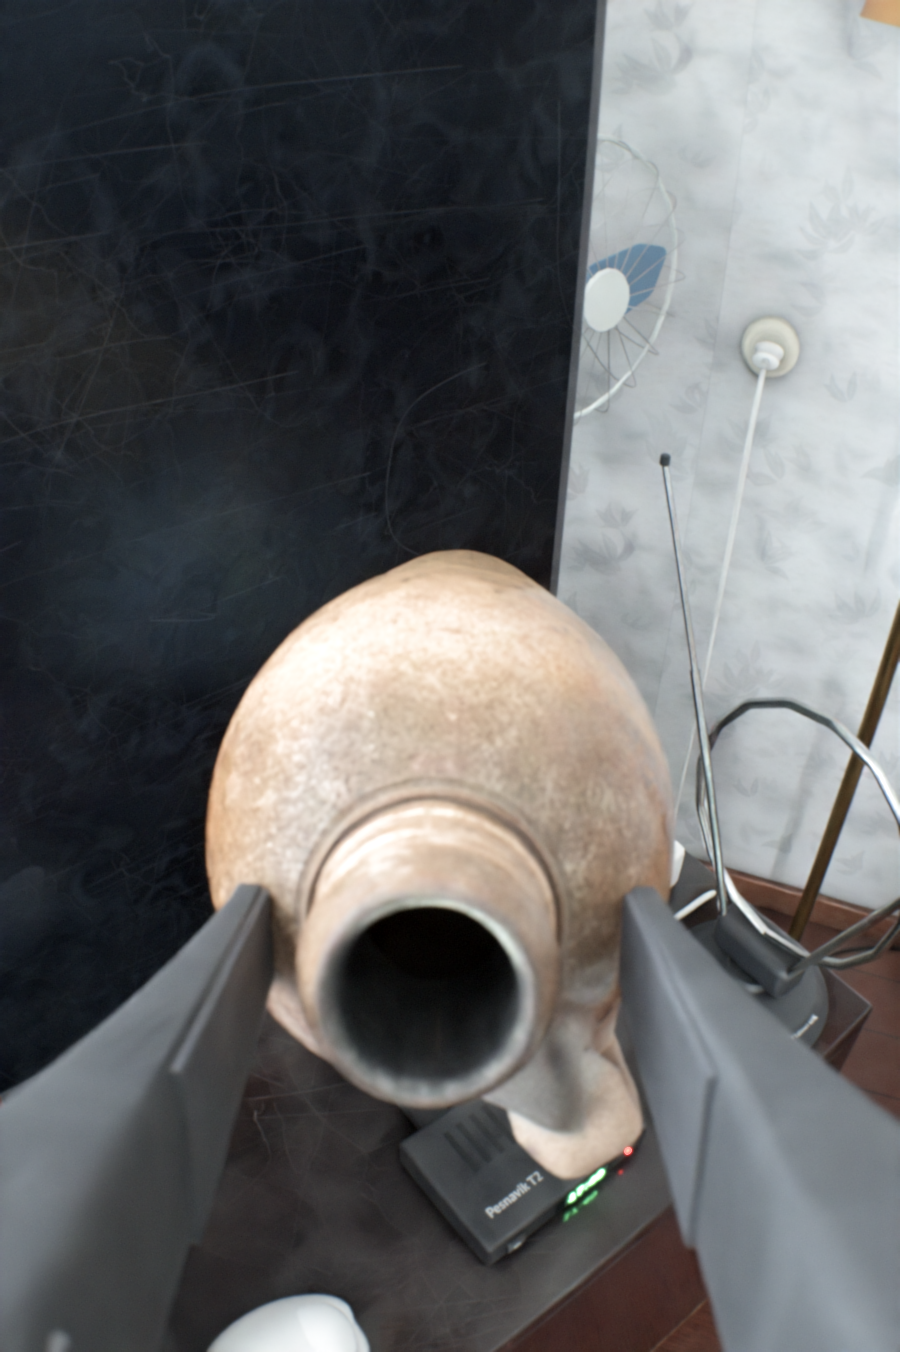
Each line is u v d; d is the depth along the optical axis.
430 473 0.534
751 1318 0.076
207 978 0.112
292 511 0.488
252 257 0.409
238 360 0.430
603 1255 0.563
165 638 0.474
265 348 0.435
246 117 0.376
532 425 0.565
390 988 0.140
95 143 0.344
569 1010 0.145
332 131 0.403
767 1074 0.091
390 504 0.526
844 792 1.260
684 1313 0.961
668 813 0.166
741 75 1.066
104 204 0.358
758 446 1.306
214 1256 0.553
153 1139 0.086
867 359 1.188
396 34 0.397
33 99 0.320
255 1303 0.532
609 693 0.162
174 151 0.365
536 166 0.479
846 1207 0.069
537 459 0.581
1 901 0.480
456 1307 0.536
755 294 1.202
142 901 0.544
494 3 0.417
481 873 0.118
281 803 0.145
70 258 0.360
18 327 0.360
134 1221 0.078
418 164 0.437
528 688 0.150
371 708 0.146
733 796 1.623
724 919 0.688
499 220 0.481
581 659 0.164
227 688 0.514
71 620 0.436
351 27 0.383
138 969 0.567
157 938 0.566
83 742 0.471
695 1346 1.129
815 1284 0.064
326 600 0.529
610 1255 0.564
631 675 1.576
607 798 0.147
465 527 0.570
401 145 0.427
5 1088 0.541
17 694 0.435
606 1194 0.595
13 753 0.447
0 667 0.423
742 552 1.395
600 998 0.151
